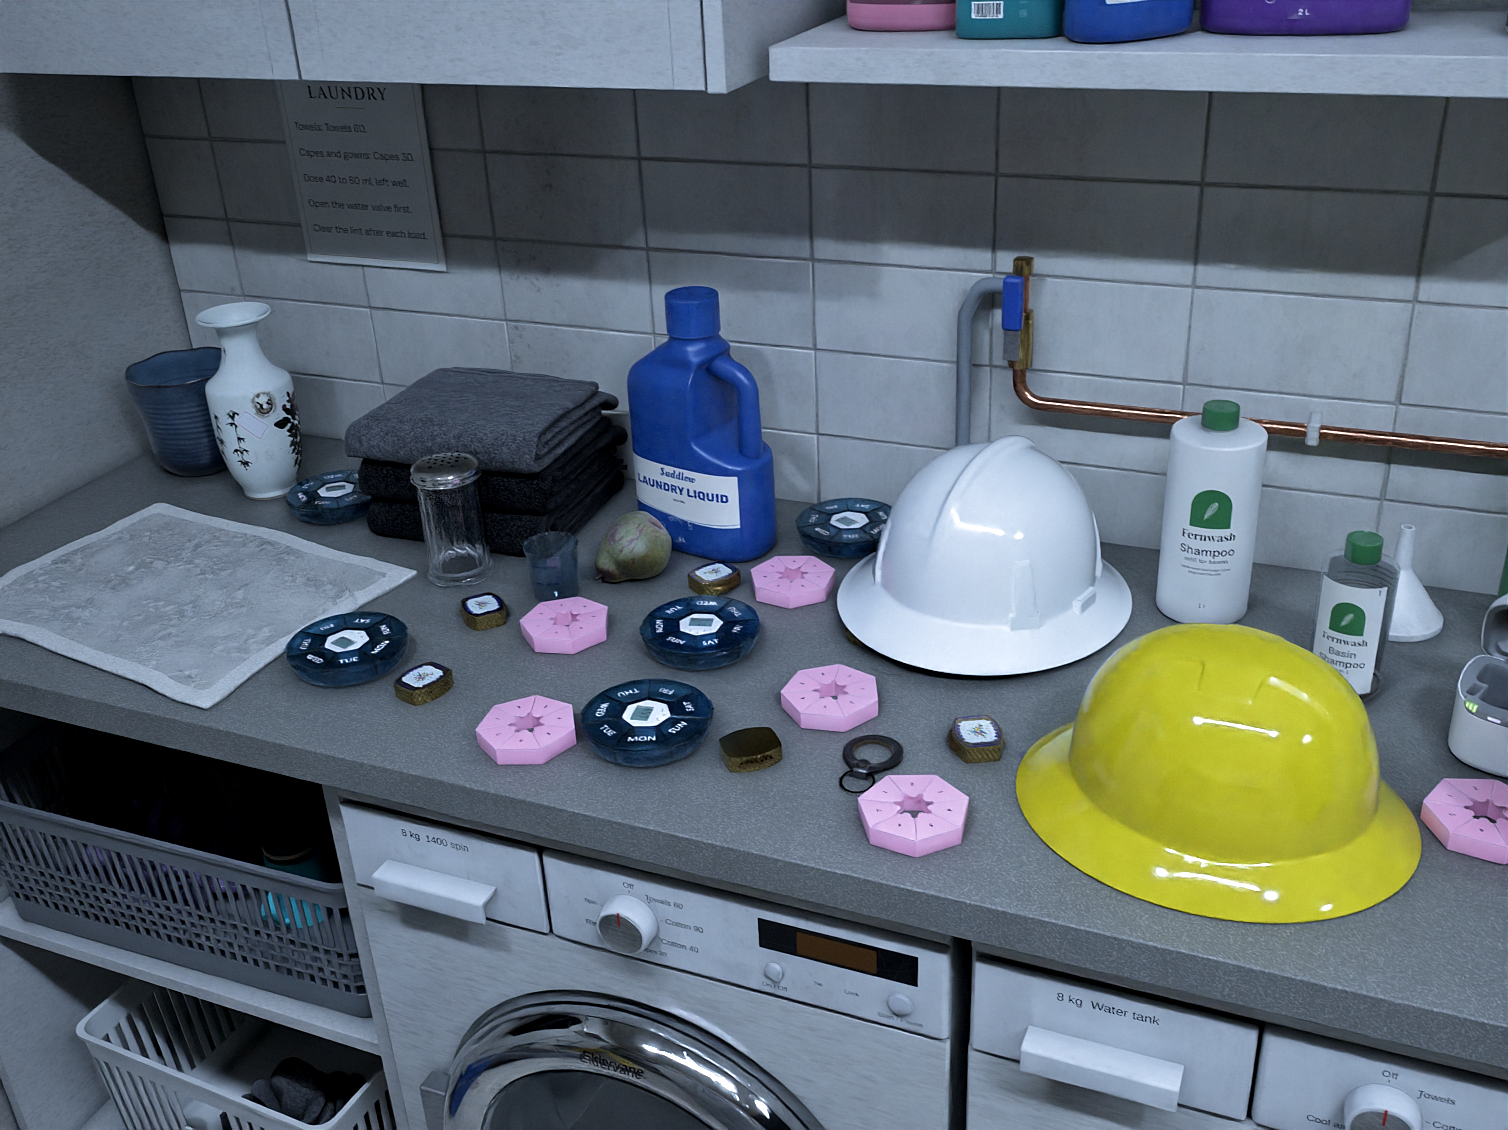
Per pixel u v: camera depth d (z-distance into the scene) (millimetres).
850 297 1631
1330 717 1088
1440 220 1365
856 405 1687
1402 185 1364
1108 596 1483
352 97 1764
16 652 1528
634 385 1598
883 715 1346
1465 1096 1045
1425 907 1087
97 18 1498
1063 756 1228
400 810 1368
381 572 1635
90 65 1528
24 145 1761
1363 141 1361
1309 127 1374
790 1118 1321
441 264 1820
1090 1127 1205
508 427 1616
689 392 1555
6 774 1786
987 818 1205
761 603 1544
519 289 1798
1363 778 1098
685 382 1554
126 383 1855
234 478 1833
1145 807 1118
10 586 1650
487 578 1624
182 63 1481
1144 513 1607
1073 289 1529
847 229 1597
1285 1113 1115
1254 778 1079
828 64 1285
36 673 1488
